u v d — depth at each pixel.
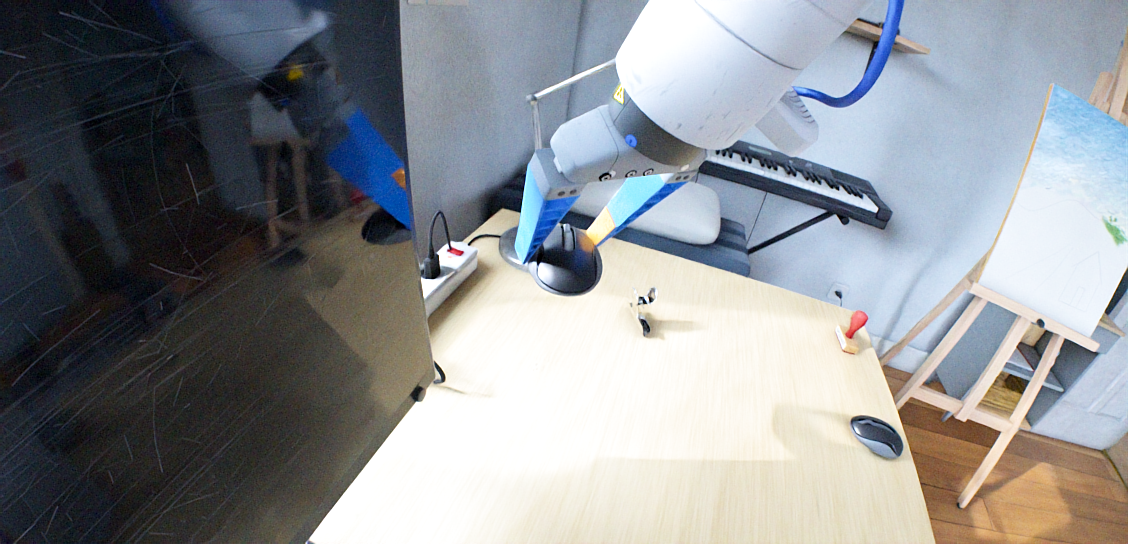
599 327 0.602
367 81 0.184
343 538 0.311
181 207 0.114
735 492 0.396
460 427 0.433
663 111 0.165
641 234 1.069
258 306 0.158
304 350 0.191
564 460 0.415
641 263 0.768
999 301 0.805
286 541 0.194
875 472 0.417
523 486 0.385
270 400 0.173
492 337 0.558
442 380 0.456
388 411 0.281
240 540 0.160
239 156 0.131
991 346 1.201
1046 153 0.659
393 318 0.262
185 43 0.096
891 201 1.378
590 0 1.416
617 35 1.457
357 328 0.229
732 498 0.390
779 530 0.358
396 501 0.351
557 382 0.505
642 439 0.447
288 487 0.192
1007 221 0.762
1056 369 1.145
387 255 0.240
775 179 1.228
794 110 0.188
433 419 0.436
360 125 0.189
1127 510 0.872
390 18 0.182
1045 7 0.762
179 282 0.119
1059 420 1.243
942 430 1.372
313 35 0.144
